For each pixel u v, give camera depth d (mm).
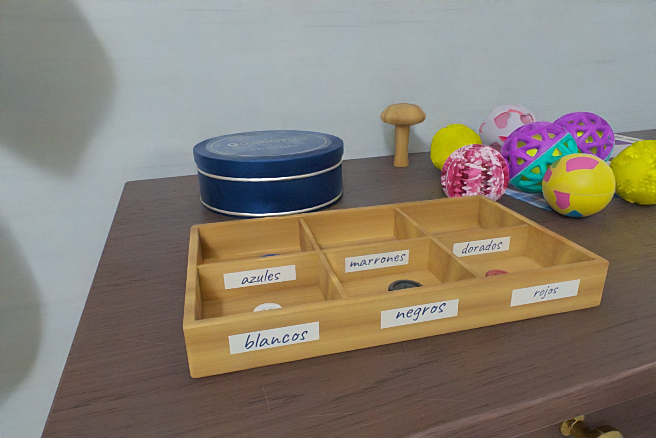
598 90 848
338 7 650
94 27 565
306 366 254
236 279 311
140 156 633
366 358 259
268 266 314
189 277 284
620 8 803
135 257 392
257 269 313
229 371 249
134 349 271
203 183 491
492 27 737
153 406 227
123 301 323
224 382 243
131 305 318
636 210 474
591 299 300
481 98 775
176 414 222
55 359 691
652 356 256
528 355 259
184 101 627
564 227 435
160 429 214
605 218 455
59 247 639
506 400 226
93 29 566
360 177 614
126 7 569
